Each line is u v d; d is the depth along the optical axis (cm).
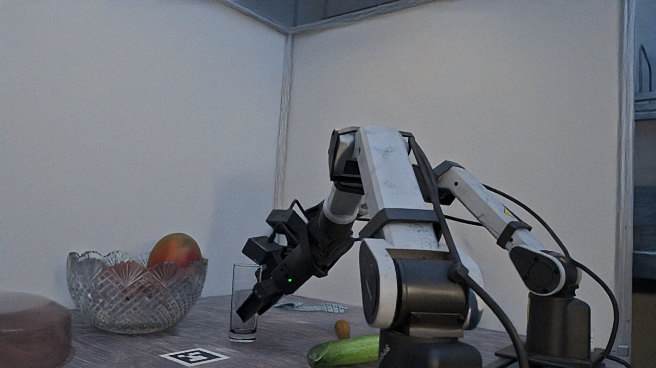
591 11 115.7
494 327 121.7
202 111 143.9
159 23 132.8
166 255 97.8
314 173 160.4
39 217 109.3
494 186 125.1
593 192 111.6
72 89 114.9
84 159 117.1
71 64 114.7
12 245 105.1
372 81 150.4
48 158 110.8
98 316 90.0
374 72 150.3
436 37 139.0
